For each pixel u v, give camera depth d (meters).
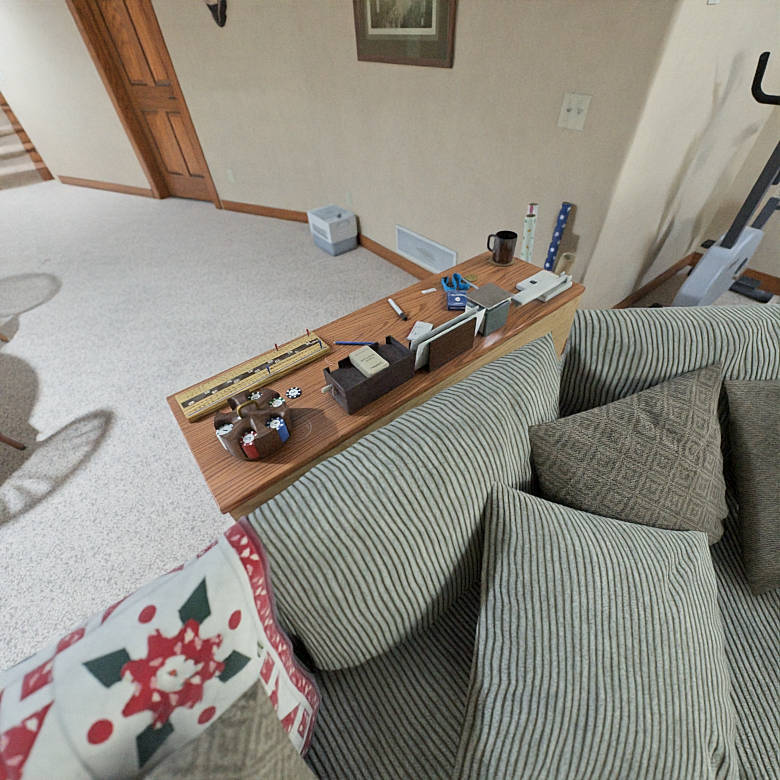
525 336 1.203
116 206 4.160
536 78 1.534
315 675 0.774
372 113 2.378
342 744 0.686
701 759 0.565
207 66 3.018
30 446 1.813
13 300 2.801
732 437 0.836
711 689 0.607
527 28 1.477
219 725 0.413
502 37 1.564
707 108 1.606
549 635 0.610
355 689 0.743
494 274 1.373
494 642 0.622
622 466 0.743
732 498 0.980
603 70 1.348
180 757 0.398
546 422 0.755
